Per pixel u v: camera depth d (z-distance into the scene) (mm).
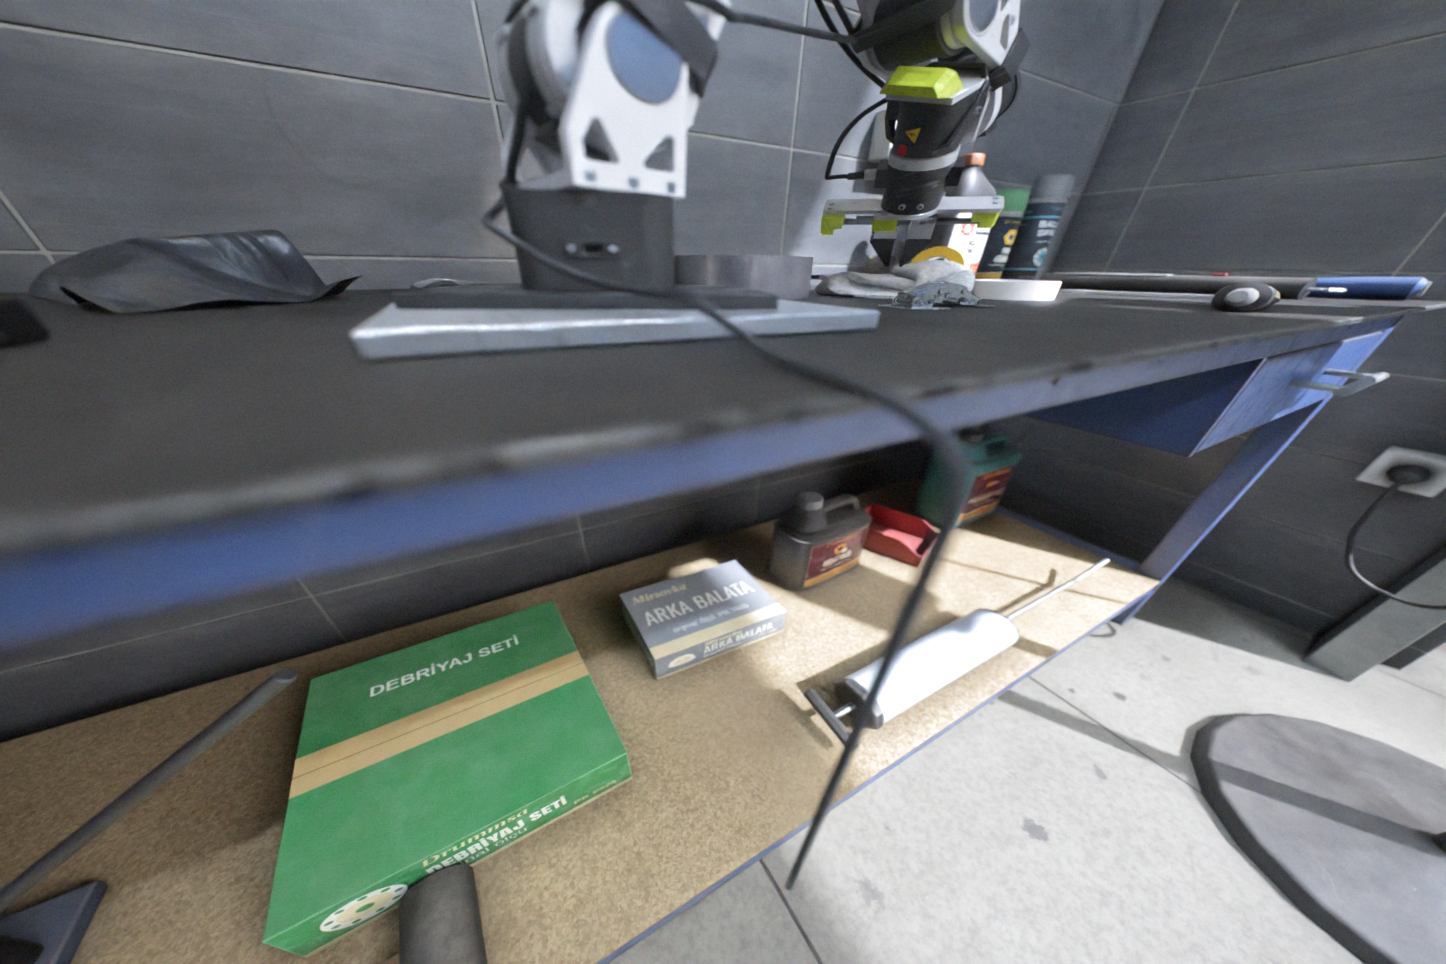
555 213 214
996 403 208
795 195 734
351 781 465
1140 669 868
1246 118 839
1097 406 496
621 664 692
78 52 373
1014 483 1407
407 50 457
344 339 190
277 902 377
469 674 588
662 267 235
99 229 425
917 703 636
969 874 571
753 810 509
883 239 488
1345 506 871
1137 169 979
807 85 654
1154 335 235
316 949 396
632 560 1006
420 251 546
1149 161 960
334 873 395
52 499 62
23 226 406
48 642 577
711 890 460
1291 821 606
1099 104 944
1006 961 500
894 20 309
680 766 552
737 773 546
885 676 138
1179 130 912
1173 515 1098
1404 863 559
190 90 409
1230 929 526
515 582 883
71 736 577
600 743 505
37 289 289
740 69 604
